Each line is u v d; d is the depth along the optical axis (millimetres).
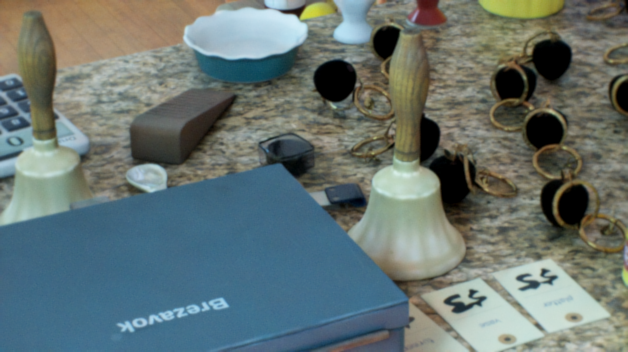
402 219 959
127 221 899
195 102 1165
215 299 822
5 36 3647
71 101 1207
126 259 860
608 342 897
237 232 887
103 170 1100
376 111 1184
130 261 858
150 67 1265
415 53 918
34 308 815
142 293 828
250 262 856
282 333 794
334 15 1364
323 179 1085
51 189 989
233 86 1229
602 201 1052
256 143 1137
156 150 1104
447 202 1050
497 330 909
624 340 899
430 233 966
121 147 1133
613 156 1113
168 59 1279
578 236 1009
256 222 897
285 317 806
